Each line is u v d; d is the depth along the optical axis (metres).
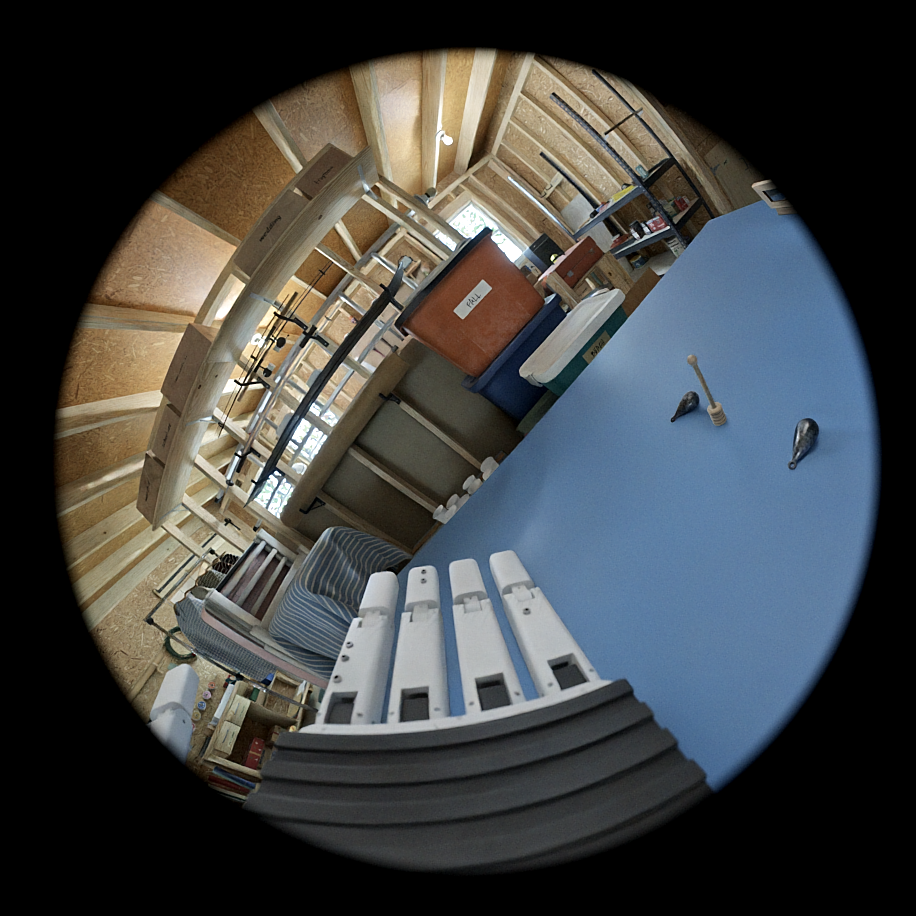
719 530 0.222
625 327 0.645
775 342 0.248
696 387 0.349
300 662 1.011
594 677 0.055
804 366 0.199
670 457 0.330
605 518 0.367
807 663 0.096
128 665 1.242
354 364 1.426
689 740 0.126
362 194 1.089
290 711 2.027
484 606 0.095
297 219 0.882
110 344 0.776
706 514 0.245
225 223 0.984
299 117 0.760
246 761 1.287
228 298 1.486
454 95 1.310
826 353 0.176
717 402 0.277
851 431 0.133
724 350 0.329
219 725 1.279
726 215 0.491
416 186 2.373
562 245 3.125
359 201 1.891
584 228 2.200
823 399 0.168
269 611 1.164
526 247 3.009
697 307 0.434
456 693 0.351
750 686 0.119
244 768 1.150
